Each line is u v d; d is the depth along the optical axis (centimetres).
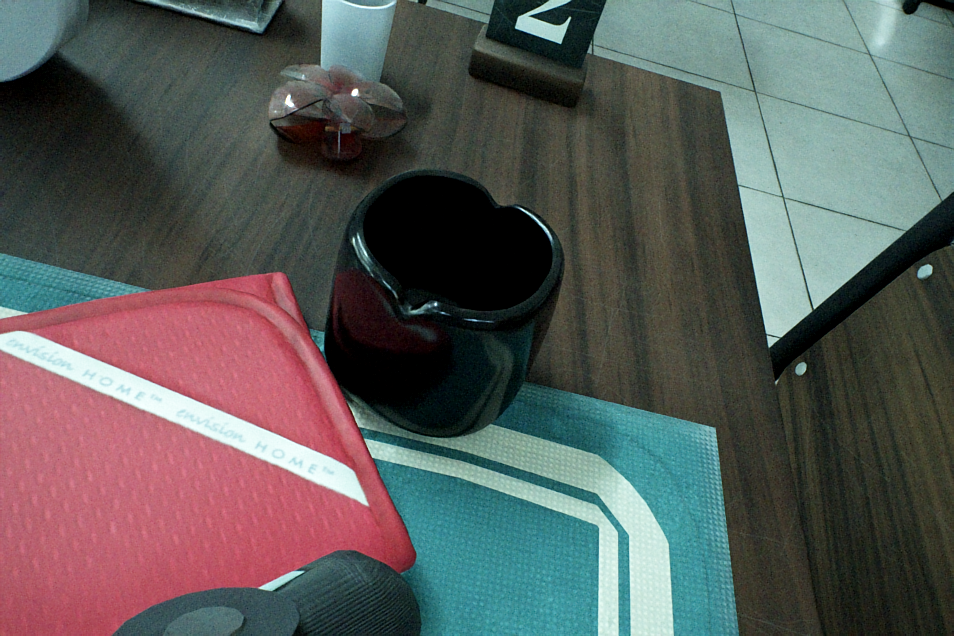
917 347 41.5
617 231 45.0
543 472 32.5
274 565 23.9
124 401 26.0
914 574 36.4
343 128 41.9
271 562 24.0
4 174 36.3
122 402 26.0
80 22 39.1
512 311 26.8
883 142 227.0
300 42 49.8
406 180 30.2
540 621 28.2
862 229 192.8
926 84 263.5
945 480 36.7
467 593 28.3
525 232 31.5
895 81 258.7
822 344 49.2
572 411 35.1
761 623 30.6
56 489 23.6
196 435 25.9
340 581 11.2
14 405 25.0
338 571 11.4
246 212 38.6
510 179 45.7
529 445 33.2
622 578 30.2
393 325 27.2
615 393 36.7
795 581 32.3
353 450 27.0
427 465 31.4
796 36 263.2
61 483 23.8
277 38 49.5
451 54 53.5
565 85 51.2
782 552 33.1
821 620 40.7
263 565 23.9
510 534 30.2
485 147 47.2
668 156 51.7
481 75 52.0
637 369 38.1
